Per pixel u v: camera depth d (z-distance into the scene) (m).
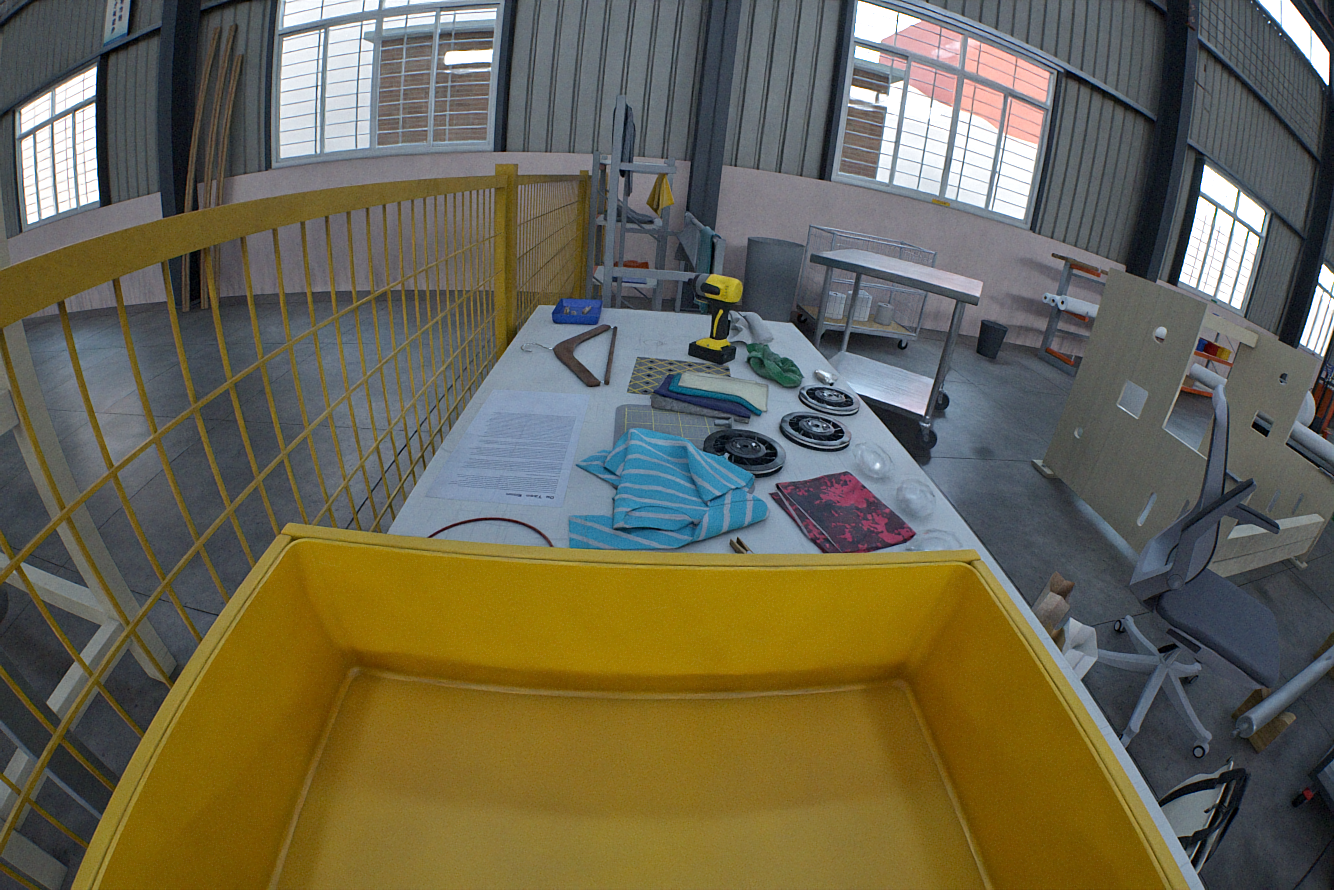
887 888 0.285
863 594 0.404
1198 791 0.686
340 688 0.382
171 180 3.444
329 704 0.360
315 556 0.343
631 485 0.729
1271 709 0.867
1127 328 2.038
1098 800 0.212
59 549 1.113
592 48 4.045
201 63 3.286
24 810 0.308
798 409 1.073
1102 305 2.203
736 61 4.209
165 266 0.246
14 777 0.321
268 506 0.405
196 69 3.302
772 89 4.363
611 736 0.401
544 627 0.392
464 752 0.363
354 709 0.371
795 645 0.427
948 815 0.338
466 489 0.703
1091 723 0.250
